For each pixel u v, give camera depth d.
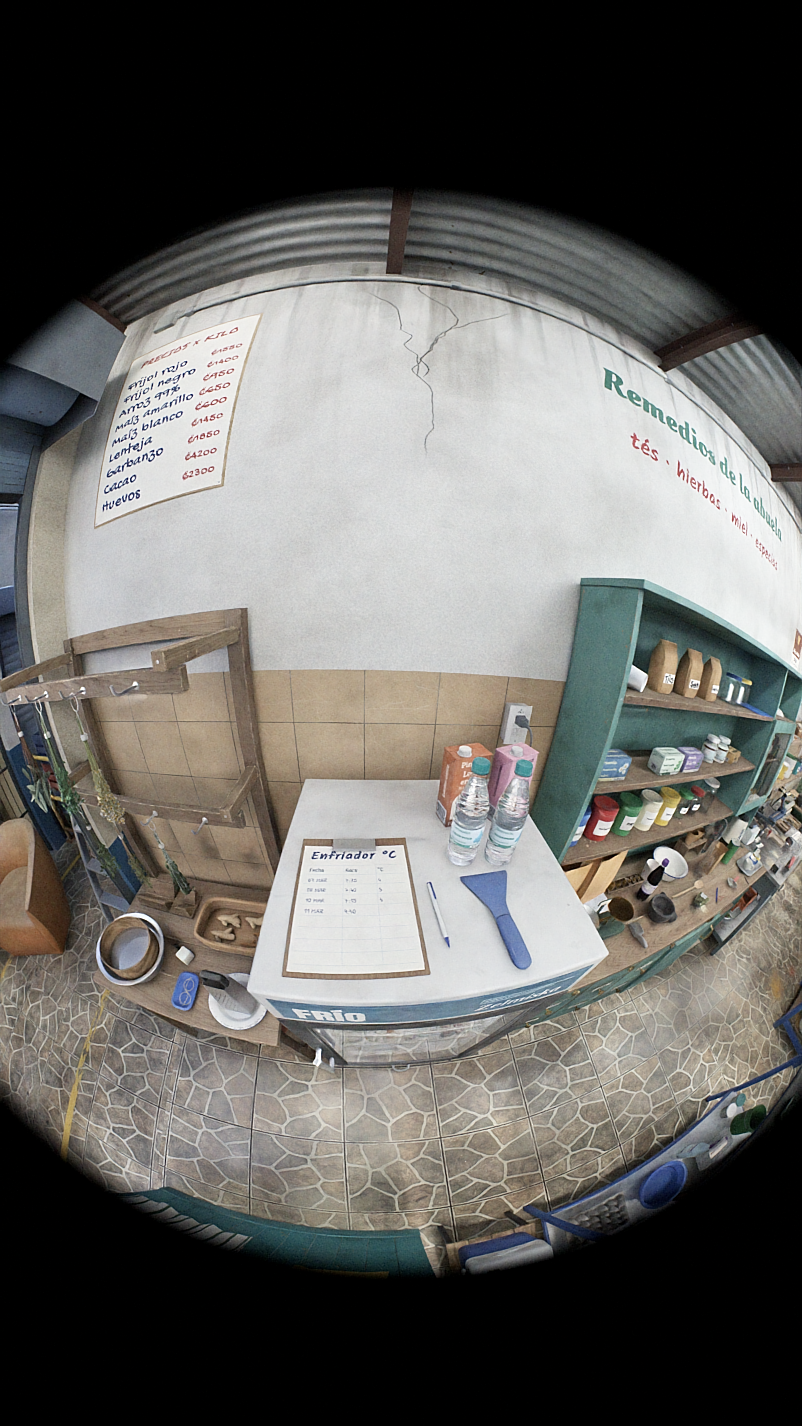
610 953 0.770
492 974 0.362
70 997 0.629
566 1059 0.853
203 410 0.403
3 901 0.608
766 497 0.443
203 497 0.536
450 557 0.674
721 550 0.628
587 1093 0.614
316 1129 0.552
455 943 0.418
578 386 0.416
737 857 1.015
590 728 0.702
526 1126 0.532
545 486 0.590
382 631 0.742
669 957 0.947
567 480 0.579
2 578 0.807
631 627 0.530
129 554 0.557
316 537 0.629
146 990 0.552
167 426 0.398
